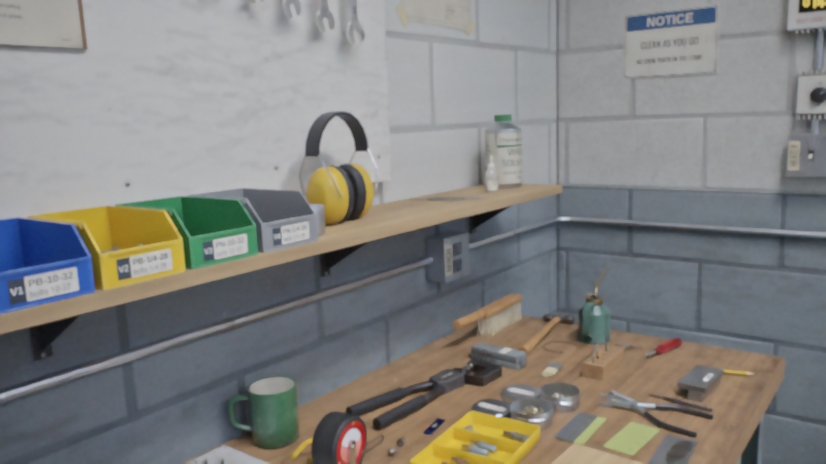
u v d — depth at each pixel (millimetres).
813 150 1695
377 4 1350
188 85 1025
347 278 1385
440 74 1590
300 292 1284
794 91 1704
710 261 1892
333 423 1003
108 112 929
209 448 1143
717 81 1807
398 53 1462
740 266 1847
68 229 764
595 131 2028
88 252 749
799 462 1835
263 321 1216
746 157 1794
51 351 916
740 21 1752
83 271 743
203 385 1125
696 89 1841
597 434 1132
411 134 1521
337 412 1033
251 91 1119
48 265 711
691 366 1413
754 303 1839
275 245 959
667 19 1854
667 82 1883
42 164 865
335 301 1362
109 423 998
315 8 1219
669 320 1985
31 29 836
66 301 730
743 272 1843
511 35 1836
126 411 1017
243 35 1098
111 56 927
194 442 1118
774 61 1721
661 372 1387
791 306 1786
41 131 861
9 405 884
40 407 916
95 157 919
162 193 1003
